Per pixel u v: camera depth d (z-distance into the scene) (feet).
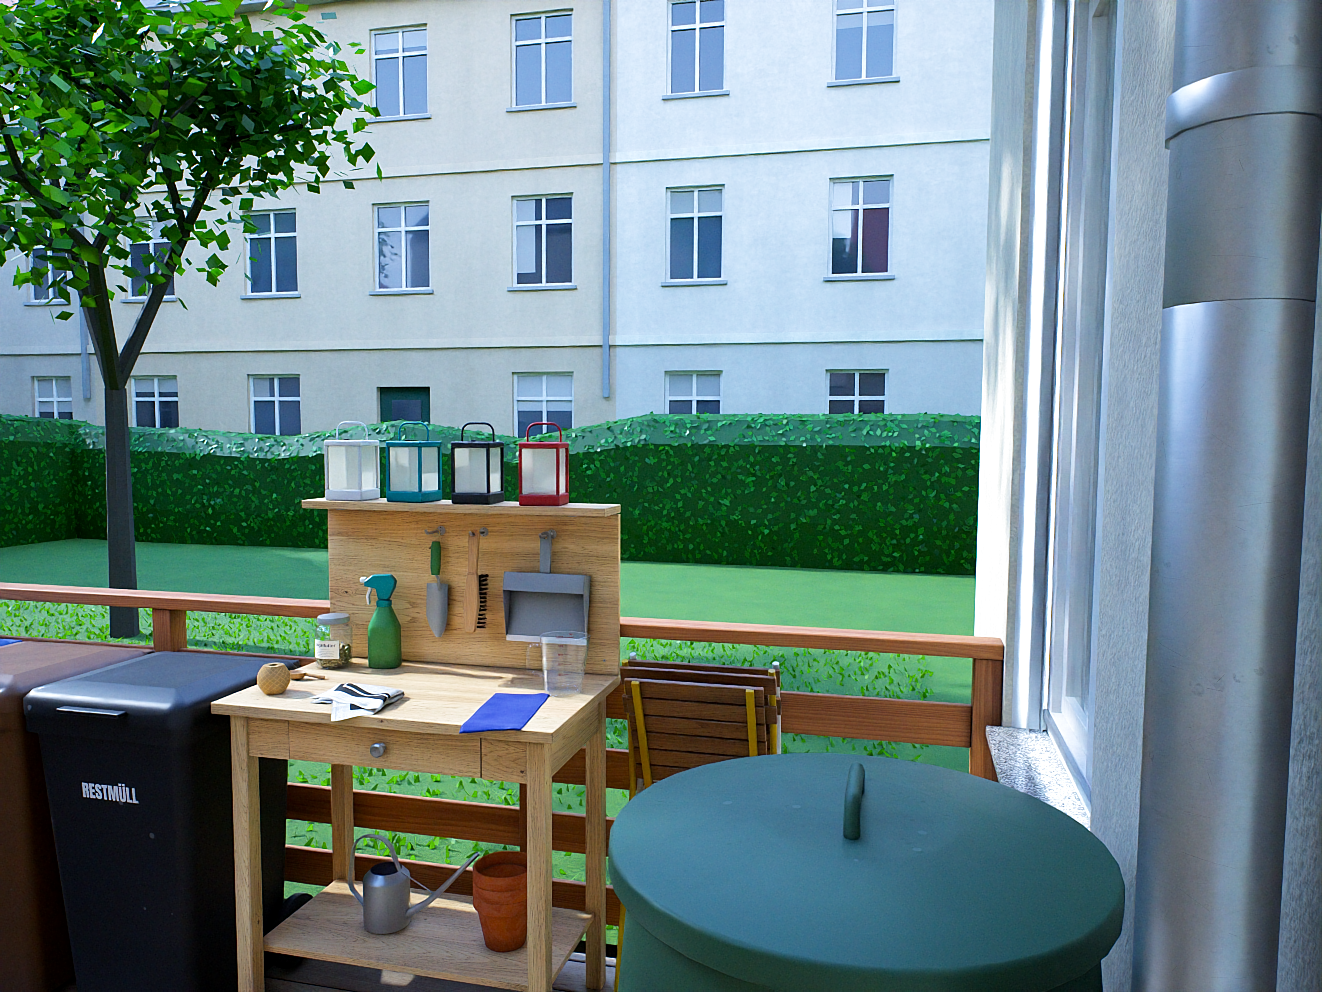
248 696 7.788
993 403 9.320
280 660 8.756
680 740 8.098
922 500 33.491
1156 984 1.932
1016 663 7.713
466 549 8.778
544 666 8.676
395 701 7.648
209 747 7.757
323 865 9.633
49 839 8.241
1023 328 7.517
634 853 3.048
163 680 7.927
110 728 7.528
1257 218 1.745
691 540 35.909
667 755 8.212
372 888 8.098
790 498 34.790
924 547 33.663
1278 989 2.136
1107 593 3.995
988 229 10.426
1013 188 8.017
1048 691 7.620
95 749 7.662
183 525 40.851
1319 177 1.765
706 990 2.688
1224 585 1.803
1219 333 1.786
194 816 7.648
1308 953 1.987
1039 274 7.460
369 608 9.064
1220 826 1.834
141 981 7.906
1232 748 1.819
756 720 7.811
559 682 8.282
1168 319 1.884
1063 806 6.113
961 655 7.876
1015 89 8.059
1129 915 3.488
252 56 19.509
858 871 2.821
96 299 20.145
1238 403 1.774
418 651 8.972
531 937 7.188
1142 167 3.581
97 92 20.160
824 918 2.617
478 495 8.314
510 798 12.801
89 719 7.546
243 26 21.913
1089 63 6.949
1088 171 6.977
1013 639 7.705
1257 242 1.747
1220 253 1.778
